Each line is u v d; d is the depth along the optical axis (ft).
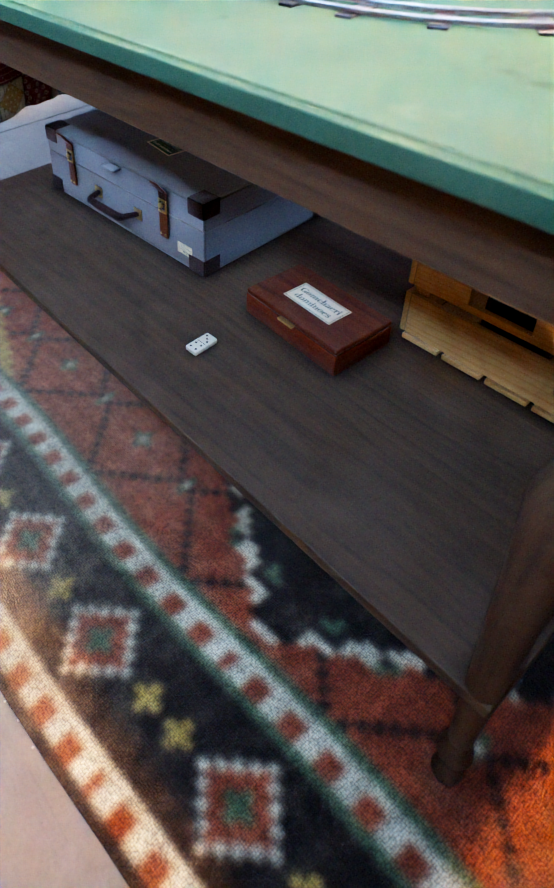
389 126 1.419
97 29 2.149
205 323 3.711
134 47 2.014
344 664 2.823
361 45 1.879
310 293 3.612
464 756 2.324
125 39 2.047
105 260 4.276
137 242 4.433
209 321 3.723
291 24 2.085
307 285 3.672
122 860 2.343
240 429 3.073
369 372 3.332
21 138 7.593
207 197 3.854
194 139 2.216
